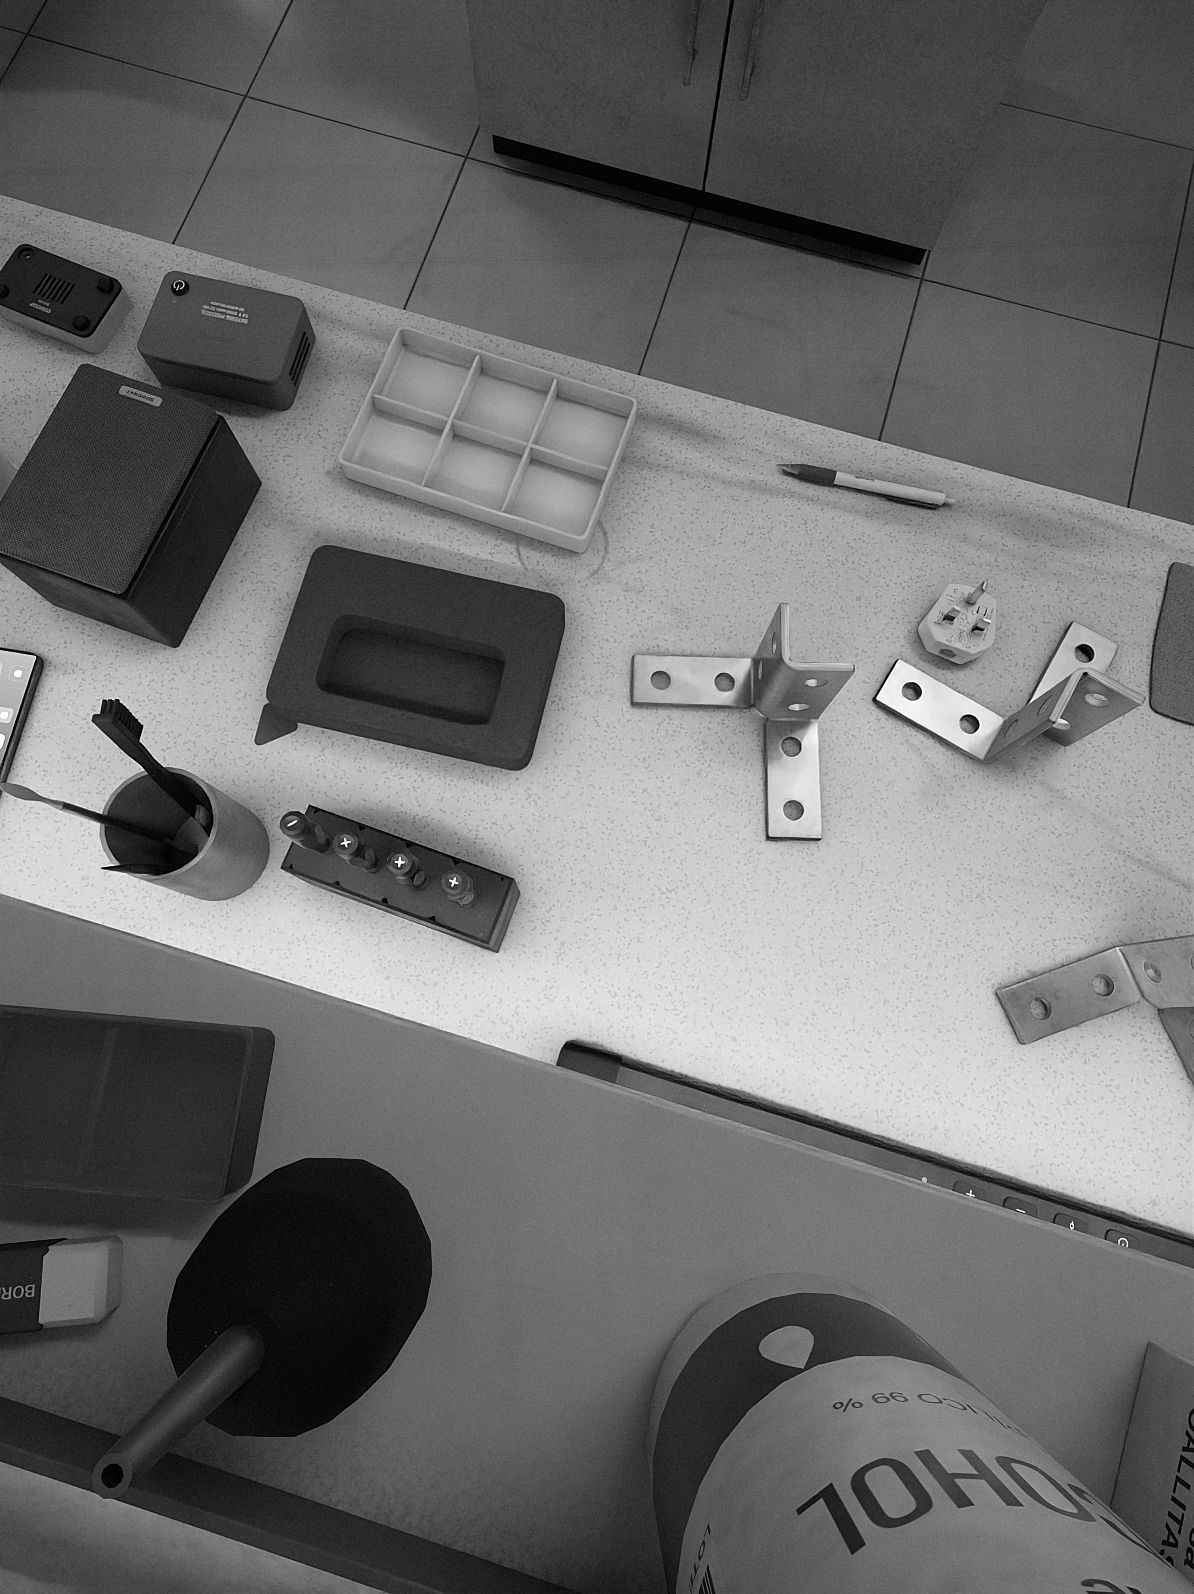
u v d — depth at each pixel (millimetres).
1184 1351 261
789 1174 270
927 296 1730
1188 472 1651
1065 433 1665
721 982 627
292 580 692
